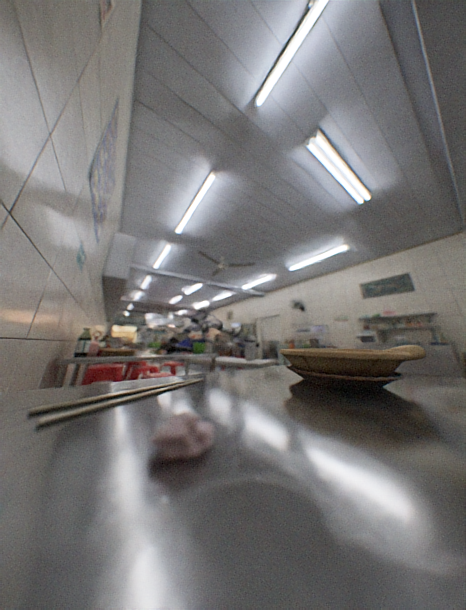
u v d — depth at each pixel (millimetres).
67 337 987
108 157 995
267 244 3320
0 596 52
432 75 1199
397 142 1628
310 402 225
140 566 59
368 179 1995
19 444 128
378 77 1232
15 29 254
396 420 174
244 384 321
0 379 415
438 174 1934
